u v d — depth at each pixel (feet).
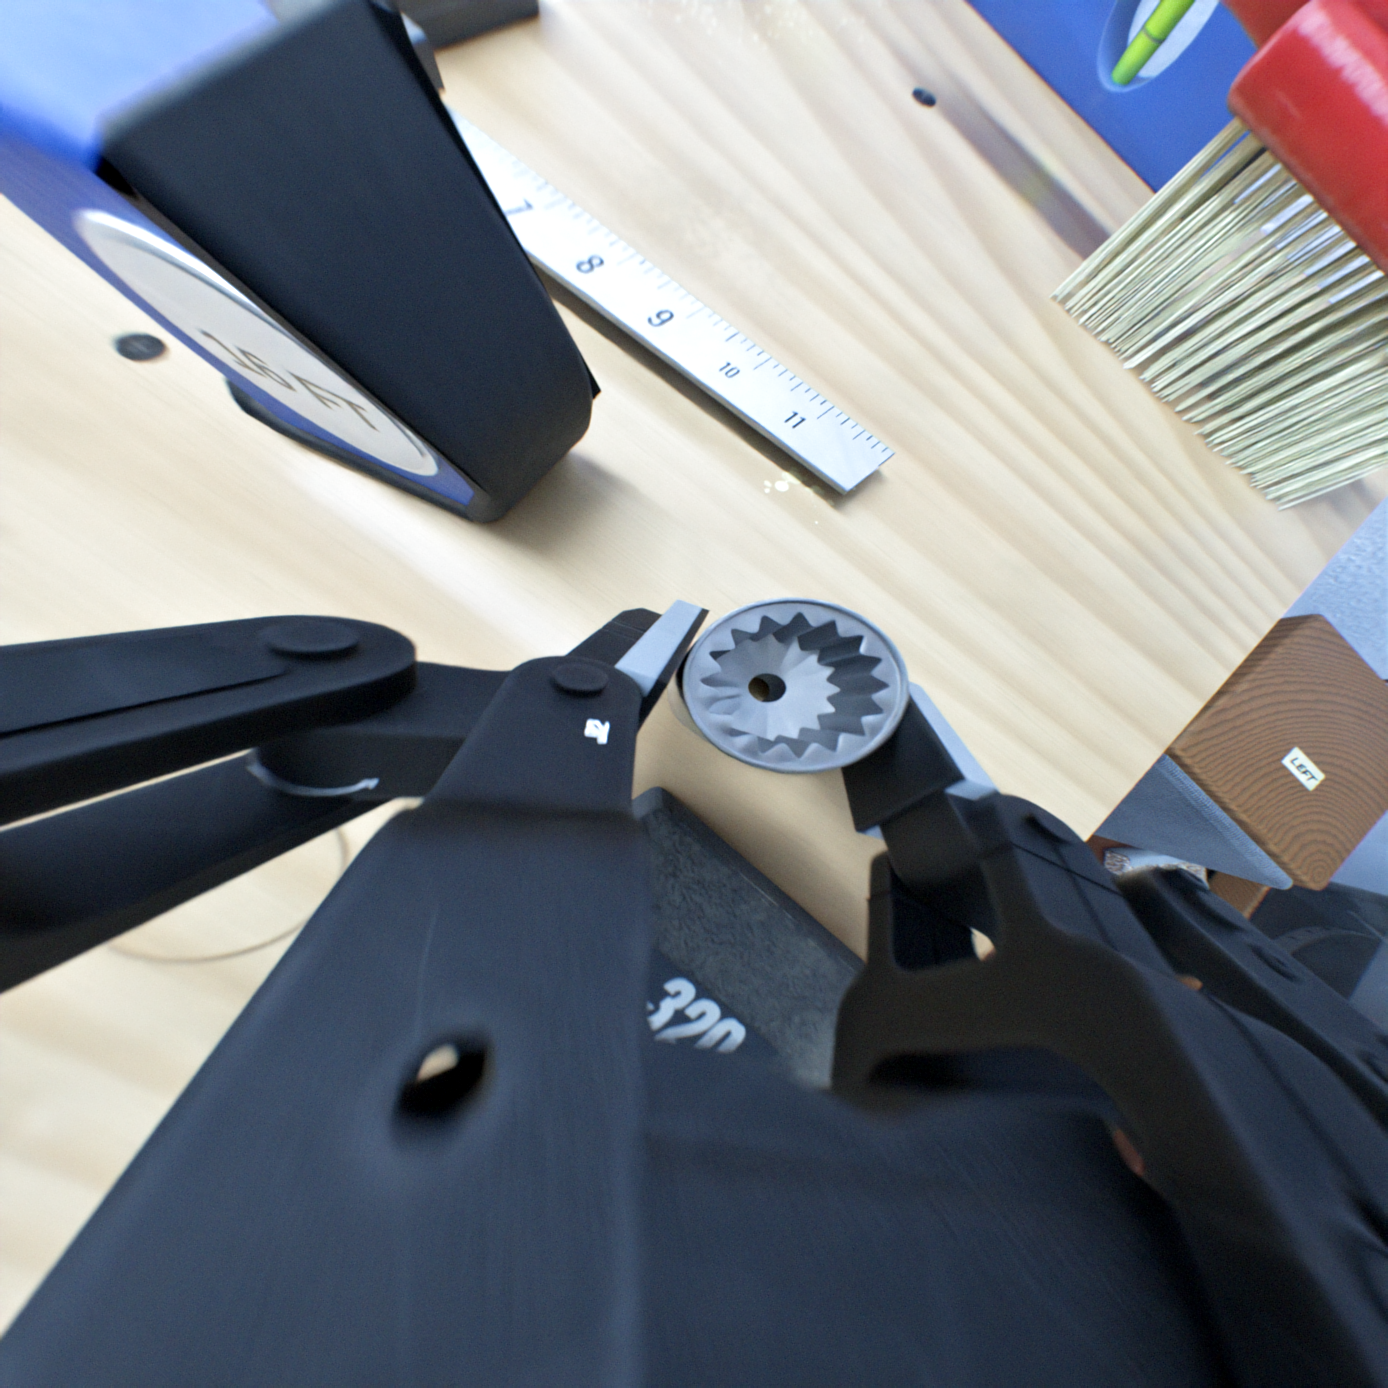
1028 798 0.412
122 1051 0.264
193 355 0.310
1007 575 0.433
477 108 0.372
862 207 0.444
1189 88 0.466
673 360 0.349
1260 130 0.344
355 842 0.300
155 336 0.307
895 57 0.474
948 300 0.454
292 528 0.311
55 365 0.293
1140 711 0.449
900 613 0.404
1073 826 0.419
